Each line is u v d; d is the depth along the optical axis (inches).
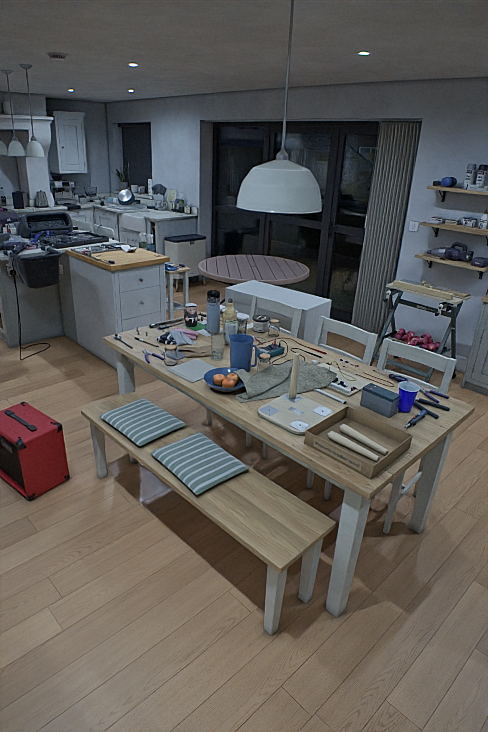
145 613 76.89
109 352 160.75
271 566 66.18
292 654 71.32
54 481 103.41
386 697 65.58
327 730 61.42
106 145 296.57
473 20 81.70
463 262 153.94
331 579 75.56
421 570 86.85
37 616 75.30
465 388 156.41
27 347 174.06
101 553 88.03
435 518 99.66
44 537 90.91
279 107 195.21
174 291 246.42
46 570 83.79
